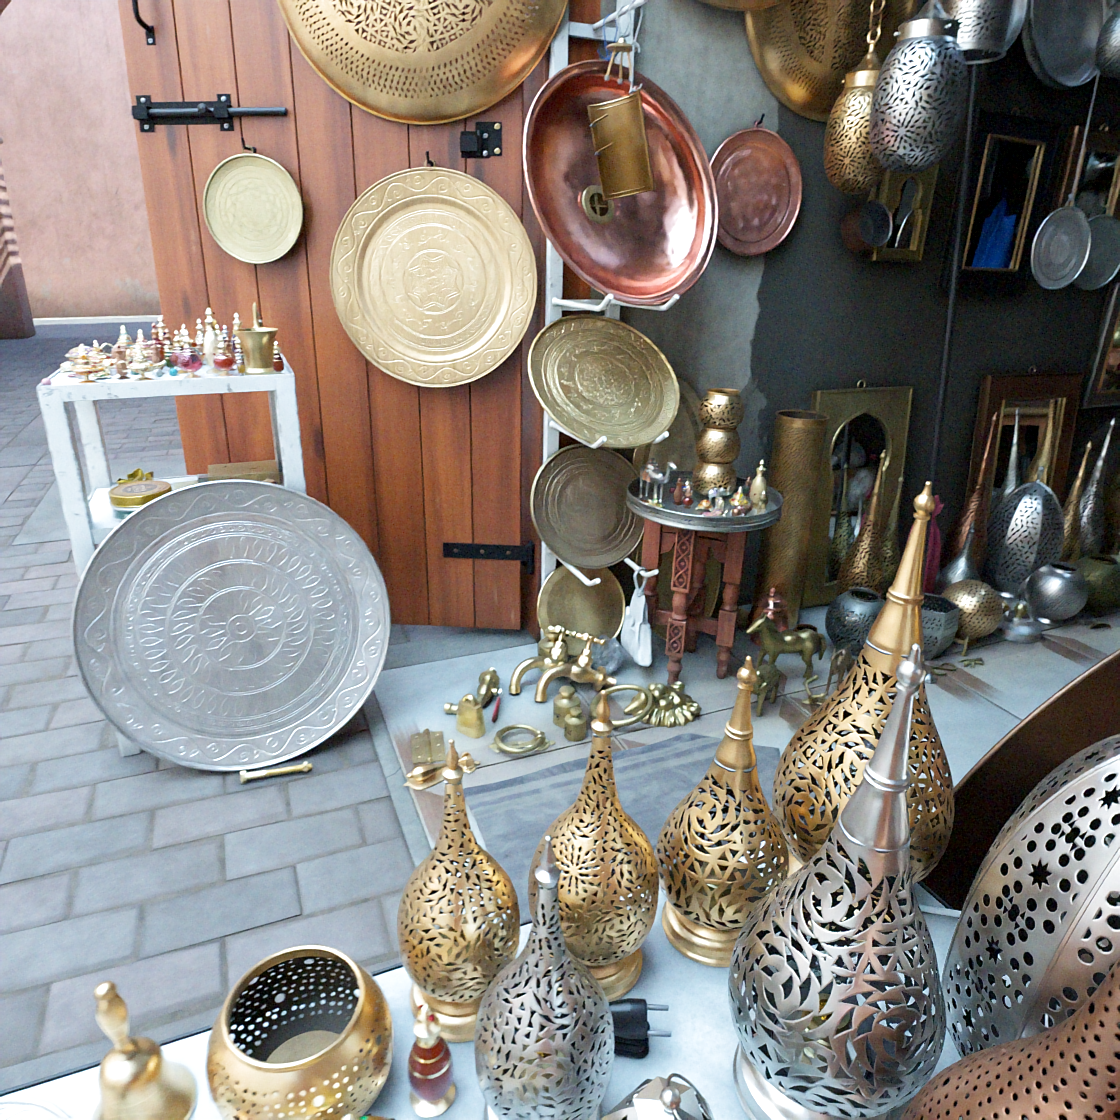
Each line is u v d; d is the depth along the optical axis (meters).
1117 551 2.143
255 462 1.492
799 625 1.776
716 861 0.525
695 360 1.680
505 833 1.188
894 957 0.386
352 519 1.710
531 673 1.653
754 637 1.784
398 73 1.318
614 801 0.502
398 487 1.675
